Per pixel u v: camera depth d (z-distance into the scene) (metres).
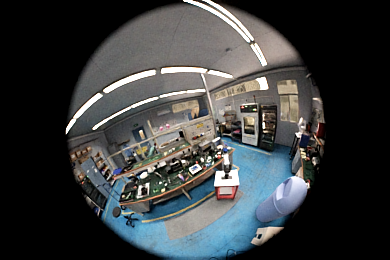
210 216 0.726
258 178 1.098
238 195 0.976
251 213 0.470
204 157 1.471
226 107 3.686
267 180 0.896
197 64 1.197
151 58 0.617
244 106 2.111
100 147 1.562
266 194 0.630
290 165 0.678
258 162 1.532
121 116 2.430
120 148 2.907
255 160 1.661
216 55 0.903
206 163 1.378
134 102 1.953
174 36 0.353
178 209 0.965
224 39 0.447
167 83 1.773
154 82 1.419
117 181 1.610
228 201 0.937
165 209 0.945
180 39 0.431
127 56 0.314
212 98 4.358
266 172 1.096
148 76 1.059
